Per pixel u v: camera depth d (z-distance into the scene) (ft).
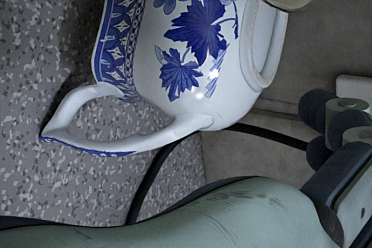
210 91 1.036
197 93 1.036
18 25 1.130
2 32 1.104
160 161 1.489
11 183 1.161
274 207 0.409
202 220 0.393
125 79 1.129
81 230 0.370
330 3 1.361
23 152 1.174
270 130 1.457
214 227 0.390
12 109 1.141
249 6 1.065
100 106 1.328
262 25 1.125
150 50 1.060
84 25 1.262
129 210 1.451
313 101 0.648
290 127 1.522
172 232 0.384
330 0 1.358
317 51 1.415
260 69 1.119
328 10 1.369
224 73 1.037
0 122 1.123
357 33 1.355
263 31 1.129
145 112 1.455
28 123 1.175
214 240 0.385
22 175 1.179
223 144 1.642
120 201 1.421
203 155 1.689
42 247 0.344
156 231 0.384
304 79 1.457
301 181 1.562
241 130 1.475
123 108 1.390
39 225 0.364
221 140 1.640
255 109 1.563
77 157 1.291
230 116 1.087
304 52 1.432
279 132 1.542
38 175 1.211
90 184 1.333
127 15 1.127
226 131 1.622
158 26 1.057
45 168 1.223
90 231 0.372
